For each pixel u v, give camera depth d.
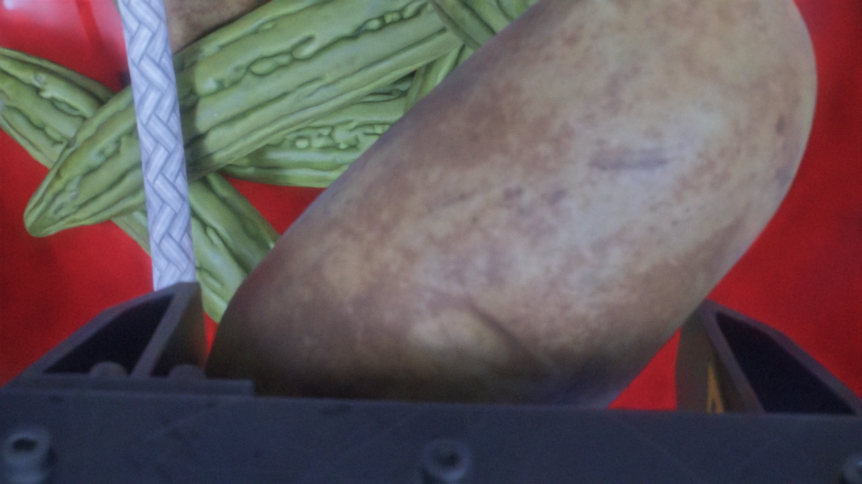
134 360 0.190
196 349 0.195
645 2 0.166
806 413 0.182
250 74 0.379
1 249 0.446
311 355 0.170
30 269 0.453
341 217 0.173
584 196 0.160
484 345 0.164
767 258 0.458
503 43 0.175
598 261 0.161
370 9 0.364
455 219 0.163
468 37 0.300
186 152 0.390
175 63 0.390
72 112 0.424
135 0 0.357
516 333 0.164
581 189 0.160
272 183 0.453
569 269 0.161
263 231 0.434
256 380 0.176
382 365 0.166
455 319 0.164
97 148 0.393
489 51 0.176
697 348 0.188
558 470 0.123
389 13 0.366
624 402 0.454
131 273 0.483
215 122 0.385
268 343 0.174
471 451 0.124
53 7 0.456
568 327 0.164
